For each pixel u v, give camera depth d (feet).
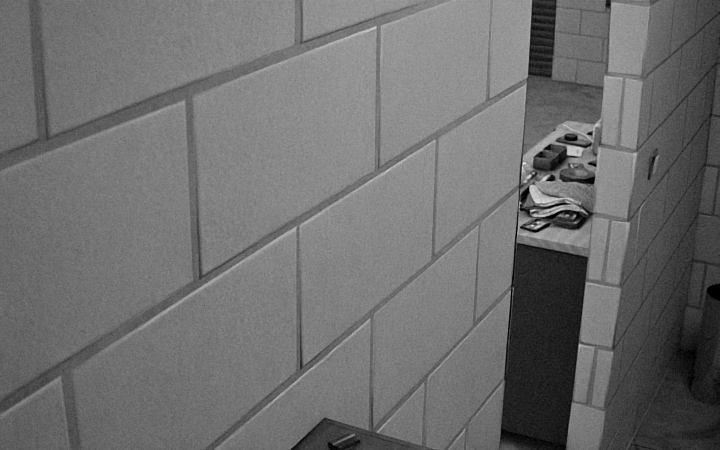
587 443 11.898
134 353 3.713
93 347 3.512
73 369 3.435
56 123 3.148
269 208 4.368
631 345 12.335
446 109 5.870
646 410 14.392
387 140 5.257
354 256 5.166
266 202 4.338
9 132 2.974
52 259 3.245
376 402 5.750
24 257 3.129
